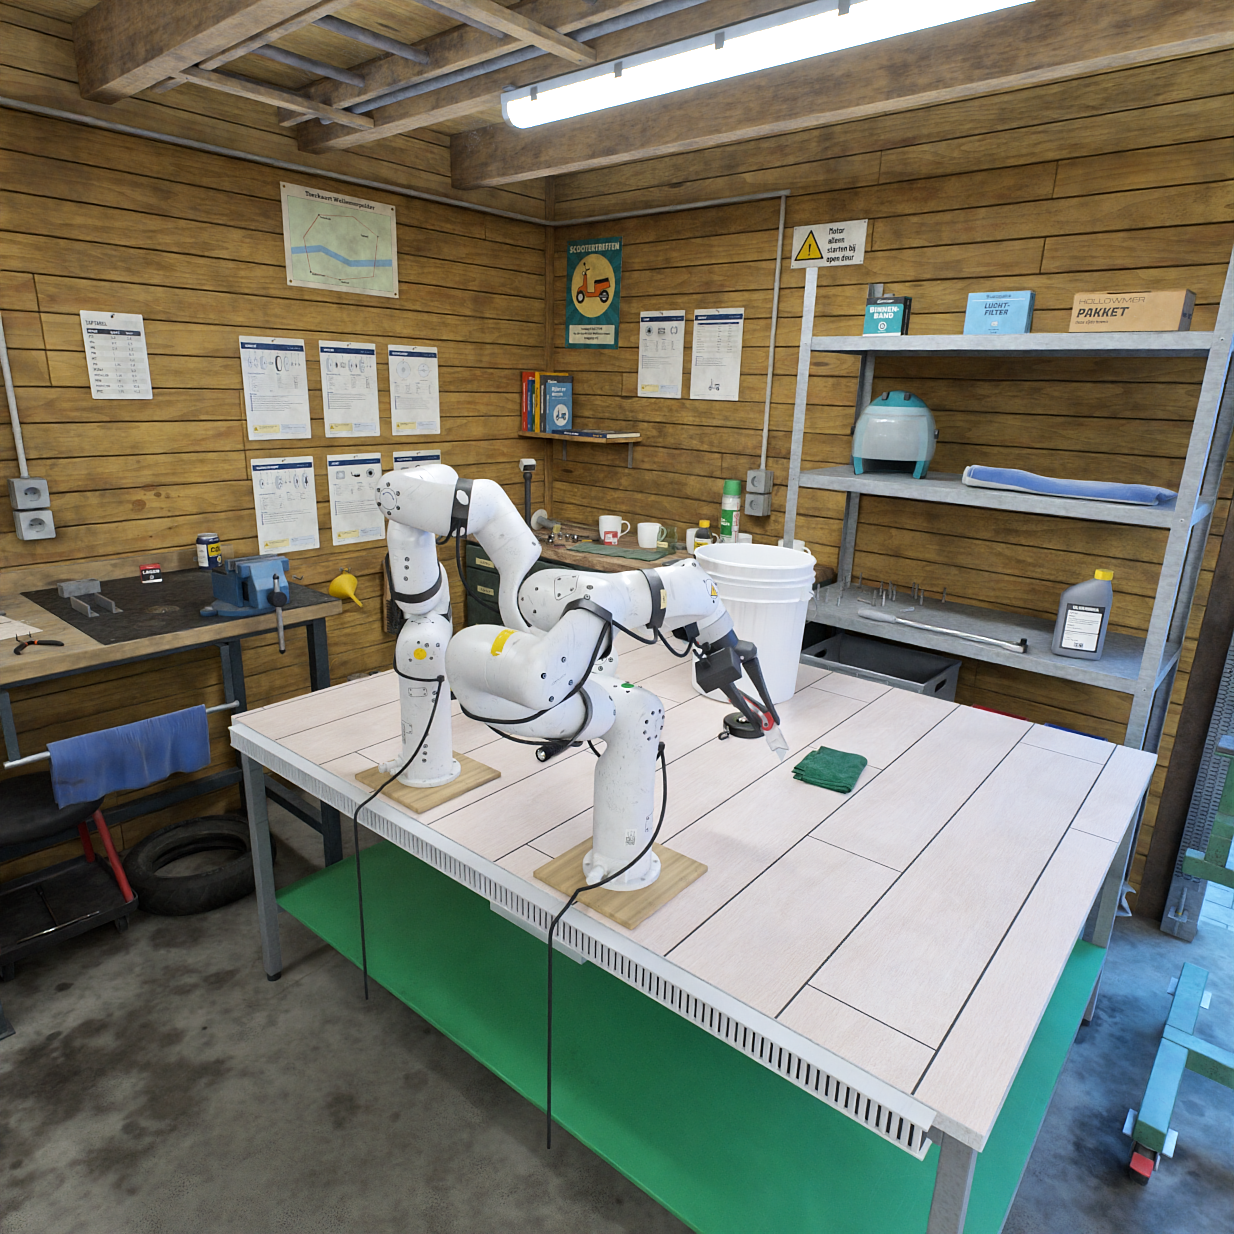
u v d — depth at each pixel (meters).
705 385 3.084
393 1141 1.660
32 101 2.081
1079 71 1.773
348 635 3.086
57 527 2.318
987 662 2.606
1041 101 2.227
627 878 1.277
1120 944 2.320
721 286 2.970
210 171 2.417
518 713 1.048
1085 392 2.289
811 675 2.273
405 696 1.541
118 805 2.546
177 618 2.059
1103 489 1.959
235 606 2.099
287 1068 1.826
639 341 3.255
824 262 2.700
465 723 1.893
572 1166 1.618
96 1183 1.561
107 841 2.174
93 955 2.159
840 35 1.462
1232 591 2.157
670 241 3.074
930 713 2.031
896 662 2.689
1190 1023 1.794
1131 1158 1.578
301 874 2.529
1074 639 2.077
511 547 1.361
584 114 2.574
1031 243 2.306
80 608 2.079
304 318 2.715
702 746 1.809
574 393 3.536
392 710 1.954
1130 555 2.292
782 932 1.203
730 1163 1.383
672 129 2.381
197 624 2.016
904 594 2.691
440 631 1.530
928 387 2.563
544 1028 1.657
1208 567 2.181
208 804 2.806
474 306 3.214
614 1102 1.493
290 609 2.173
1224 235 2.032
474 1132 1.685
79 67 2.123
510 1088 1.791
